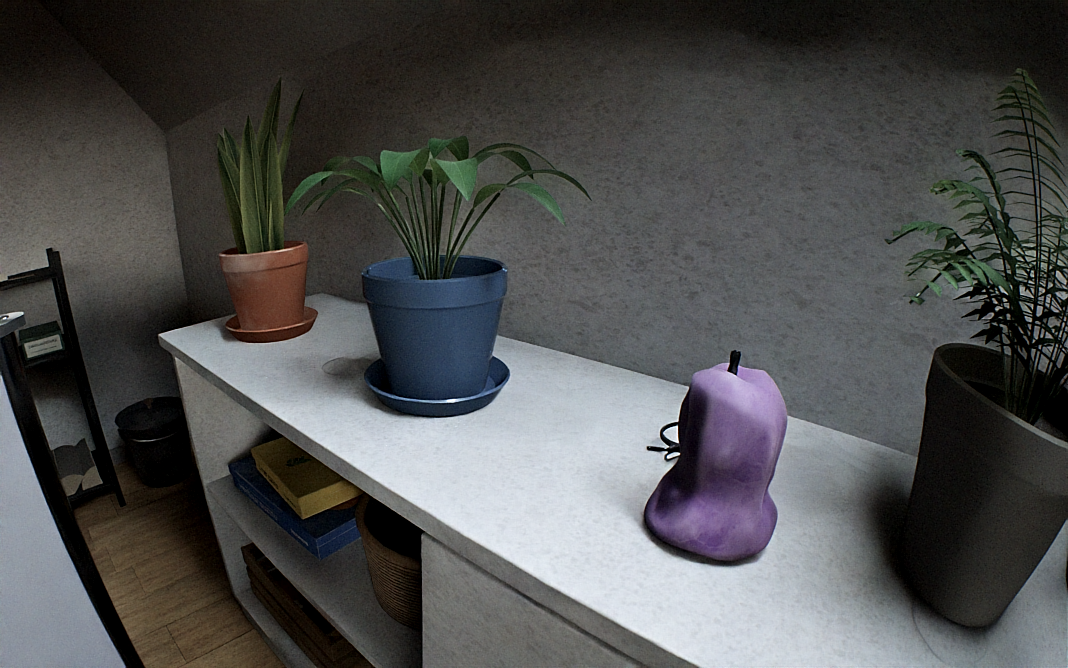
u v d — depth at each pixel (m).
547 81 0.556
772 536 0.276
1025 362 0.117
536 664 0.304
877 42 0.253
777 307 0.424
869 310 0.344
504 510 0.349
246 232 0.723
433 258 0.522
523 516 0.340
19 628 0.342
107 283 1.675
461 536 0.333
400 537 0.747
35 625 0.364
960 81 0.191
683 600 0.246
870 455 0.331
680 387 0.509
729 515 0.258
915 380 0.315
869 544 0.240
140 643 1.035
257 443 1.030
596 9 0.471
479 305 0.455
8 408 0.371
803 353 0.411
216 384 0.658
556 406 0.495
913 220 0.285
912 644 0.156
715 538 0.261
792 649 0.193
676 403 0.475
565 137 0.564
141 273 1.747
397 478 0.400
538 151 0.600
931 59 0.210
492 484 0.381
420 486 0.387
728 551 0.256
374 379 0.562
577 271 0.610
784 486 0.322
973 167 0.149
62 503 0.427
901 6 0.212
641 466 0.379
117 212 1.633
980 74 0.165
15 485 0.371
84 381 1.402
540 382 0.553
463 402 0.478
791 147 0.366
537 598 0.288
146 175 1.663
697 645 0.215
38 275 1.288
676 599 0.248
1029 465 0.100
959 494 0.155
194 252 1.692
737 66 0.379
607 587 0.267
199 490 1.652
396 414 0.507
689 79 0.424
